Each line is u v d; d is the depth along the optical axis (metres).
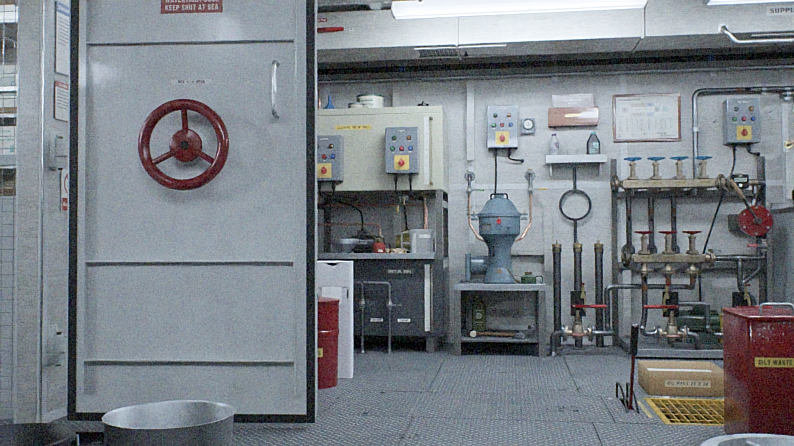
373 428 2.863
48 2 2.970
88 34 2.955
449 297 5.188
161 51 2.948
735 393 2.638
